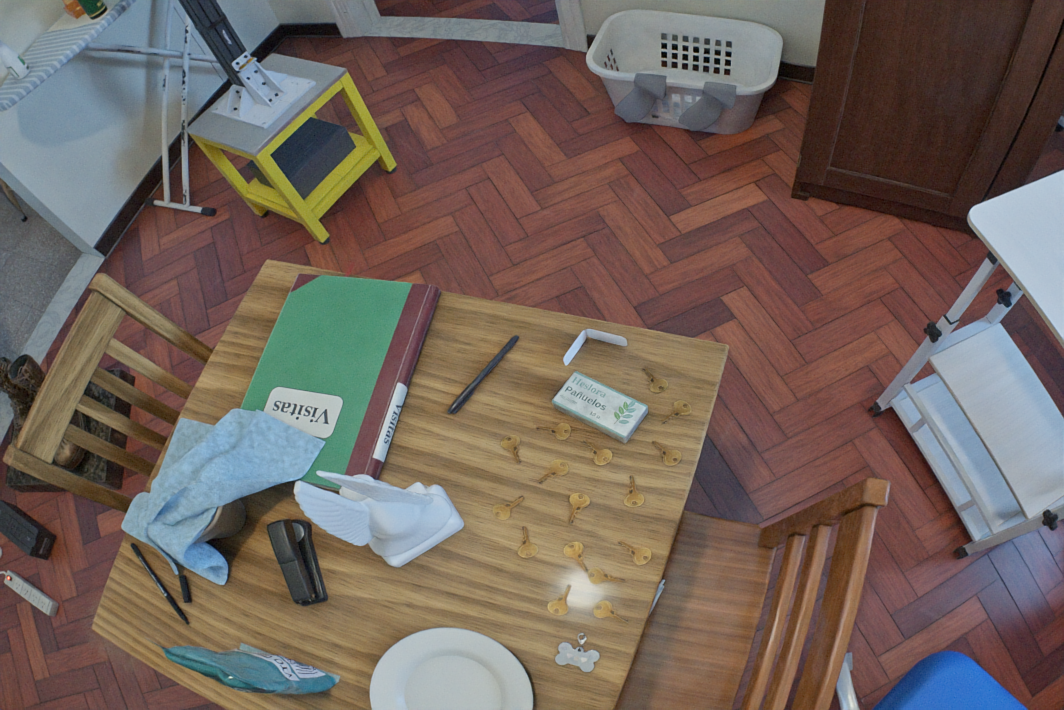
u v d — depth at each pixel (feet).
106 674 4.791
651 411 2.887
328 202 6.462
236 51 5.151
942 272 5.633
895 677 4.098
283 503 2.903
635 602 2.510
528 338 3.139
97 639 4.973
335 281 3.343
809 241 5.977
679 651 3.197
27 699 4.680
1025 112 4.159
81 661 4.865
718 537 3.463
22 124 5.490
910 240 5.838
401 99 7.679
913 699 2.489
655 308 5.864
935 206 5.472
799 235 6.022
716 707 3.018
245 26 8.074
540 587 2.590
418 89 7.726
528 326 3.169
